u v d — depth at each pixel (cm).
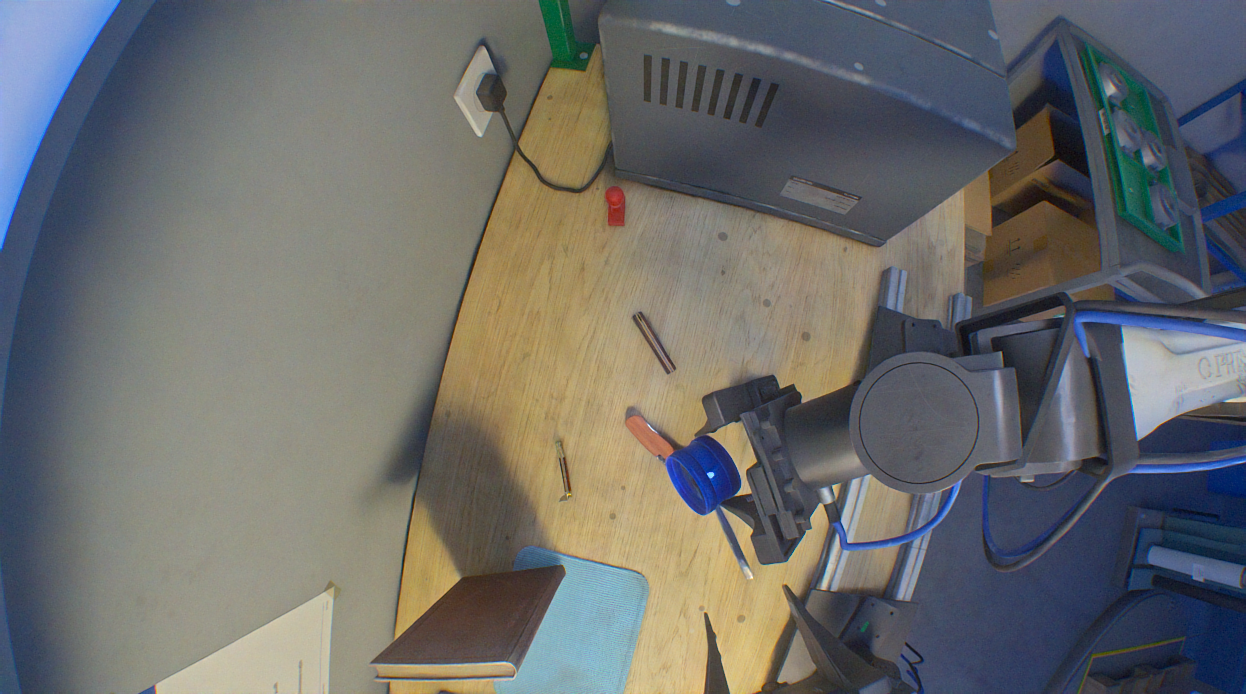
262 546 28.2
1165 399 12.7
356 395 40.9
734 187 55.0
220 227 20.6
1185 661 98.8
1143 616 114.7
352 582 43.2
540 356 58.2
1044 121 97.2
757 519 25.9
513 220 61.0
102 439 13.8
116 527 14.4
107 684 11.2
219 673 21.4
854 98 32.8
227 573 23.9
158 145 14.4
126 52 10.4
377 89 31.7
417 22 32.9
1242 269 77.1
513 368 58.0
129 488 15.6
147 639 15.3
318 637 36.1
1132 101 71.4
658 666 52.1
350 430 40.6
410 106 37.2
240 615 24.9
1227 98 55.3
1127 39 68.6
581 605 53.1
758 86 35.3
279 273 27.1
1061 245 95.6
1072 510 15.7
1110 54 73.6
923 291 59.2
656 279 59.6
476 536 54.8
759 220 60.7
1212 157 78.7
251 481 26.9
